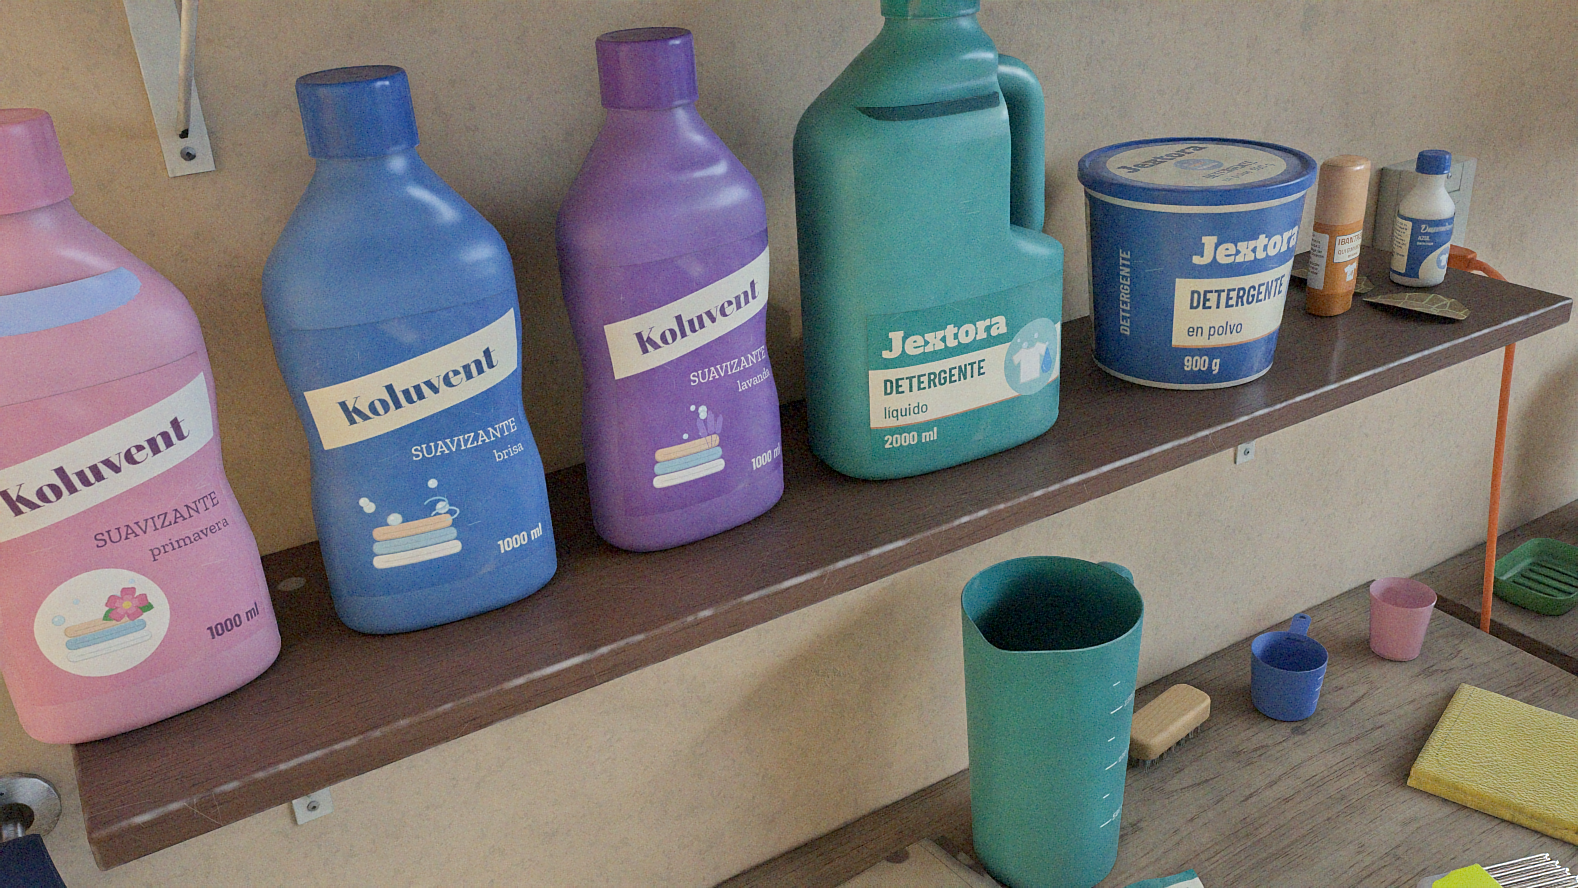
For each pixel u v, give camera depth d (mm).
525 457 656
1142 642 1188
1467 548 1428
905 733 1066
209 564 593
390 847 850
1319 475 1242
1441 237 1004
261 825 797
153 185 651
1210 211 811
